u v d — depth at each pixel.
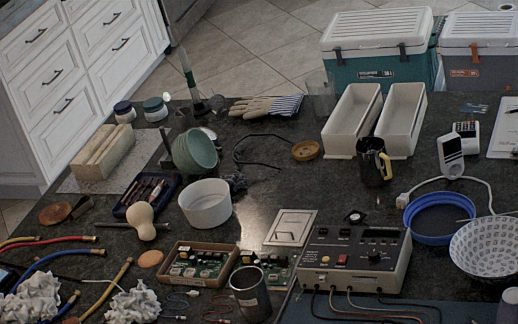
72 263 2.191
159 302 1.971
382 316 1.742
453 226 1.936
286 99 2.603
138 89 5.160
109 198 2.425
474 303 1.708
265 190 2.265
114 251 2.193
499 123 2.250
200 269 2.024
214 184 2.248
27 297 2.040
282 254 2.015
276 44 5.222
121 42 4.862
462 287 1.763
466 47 3.930
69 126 4.389
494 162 2.114
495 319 1.653
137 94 5.102
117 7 4.812
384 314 1.742
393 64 4.120
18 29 3.980
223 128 2.611
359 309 1.784
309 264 1.844
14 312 1.977
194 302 1.942
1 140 4.136
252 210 2.201
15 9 3.944
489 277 1.660
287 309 1.841
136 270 2.100
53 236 2.325
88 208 2.404
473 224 1.824
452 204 2.006
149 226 2.179
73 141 4.425
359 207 2.098
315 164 2.313
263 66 4.998
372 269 1.778
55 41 4.264
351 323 1.754
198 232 2.176
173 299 1.969
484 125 2.270
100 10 4.646
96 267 2.151
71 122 4.405
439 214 1.986
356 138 2.271
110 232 2.273
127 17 4.916
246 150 2.465
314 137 2.434
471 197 2.018
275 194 2.238
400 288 1.794
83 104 4.508
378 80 4.206
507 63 3.891
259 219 2.160
